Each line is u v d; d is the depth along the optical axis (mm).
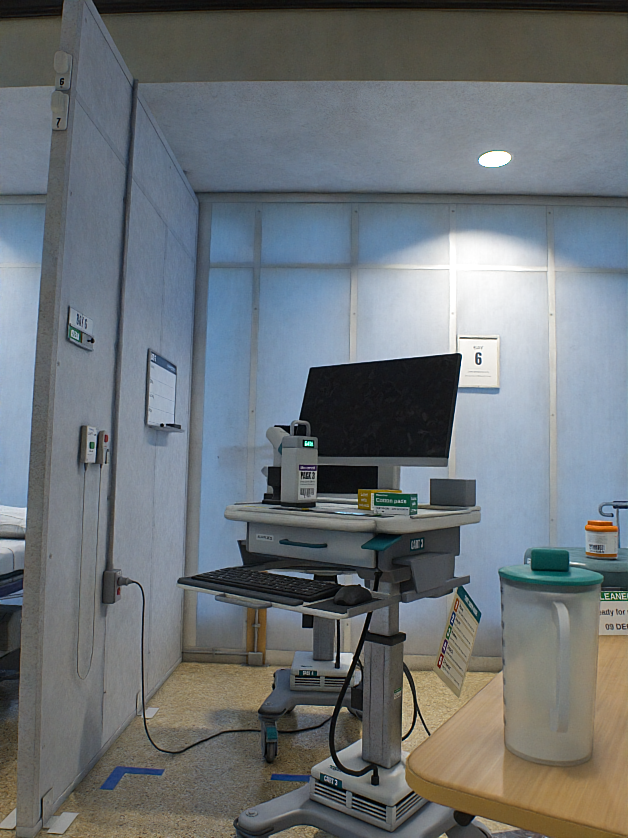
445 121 2983
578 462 3628
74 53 2021
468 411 3679
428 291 3746
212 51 2720
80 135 2101
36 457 1915
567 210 3748
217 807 2052
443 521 1528
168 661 3355
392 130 3080
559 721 517
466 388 3690
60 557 2030
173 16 2743
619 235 3723
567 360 3677
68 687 2097
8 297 3858
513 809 495
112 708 2513
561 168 3407
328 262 3786
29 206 3900
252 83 2717
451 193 3775
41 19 2771
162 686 3199
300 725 2755
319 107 2895
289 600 1316
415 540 1546
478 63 2663
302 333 3759
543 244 3738
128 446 2677
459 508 1682
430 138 3145
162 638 3238
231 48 2718
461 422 3676
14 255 3878
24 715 1854
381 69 2680
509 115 2909
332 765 1761
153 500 3049
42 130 3125
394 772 1725
